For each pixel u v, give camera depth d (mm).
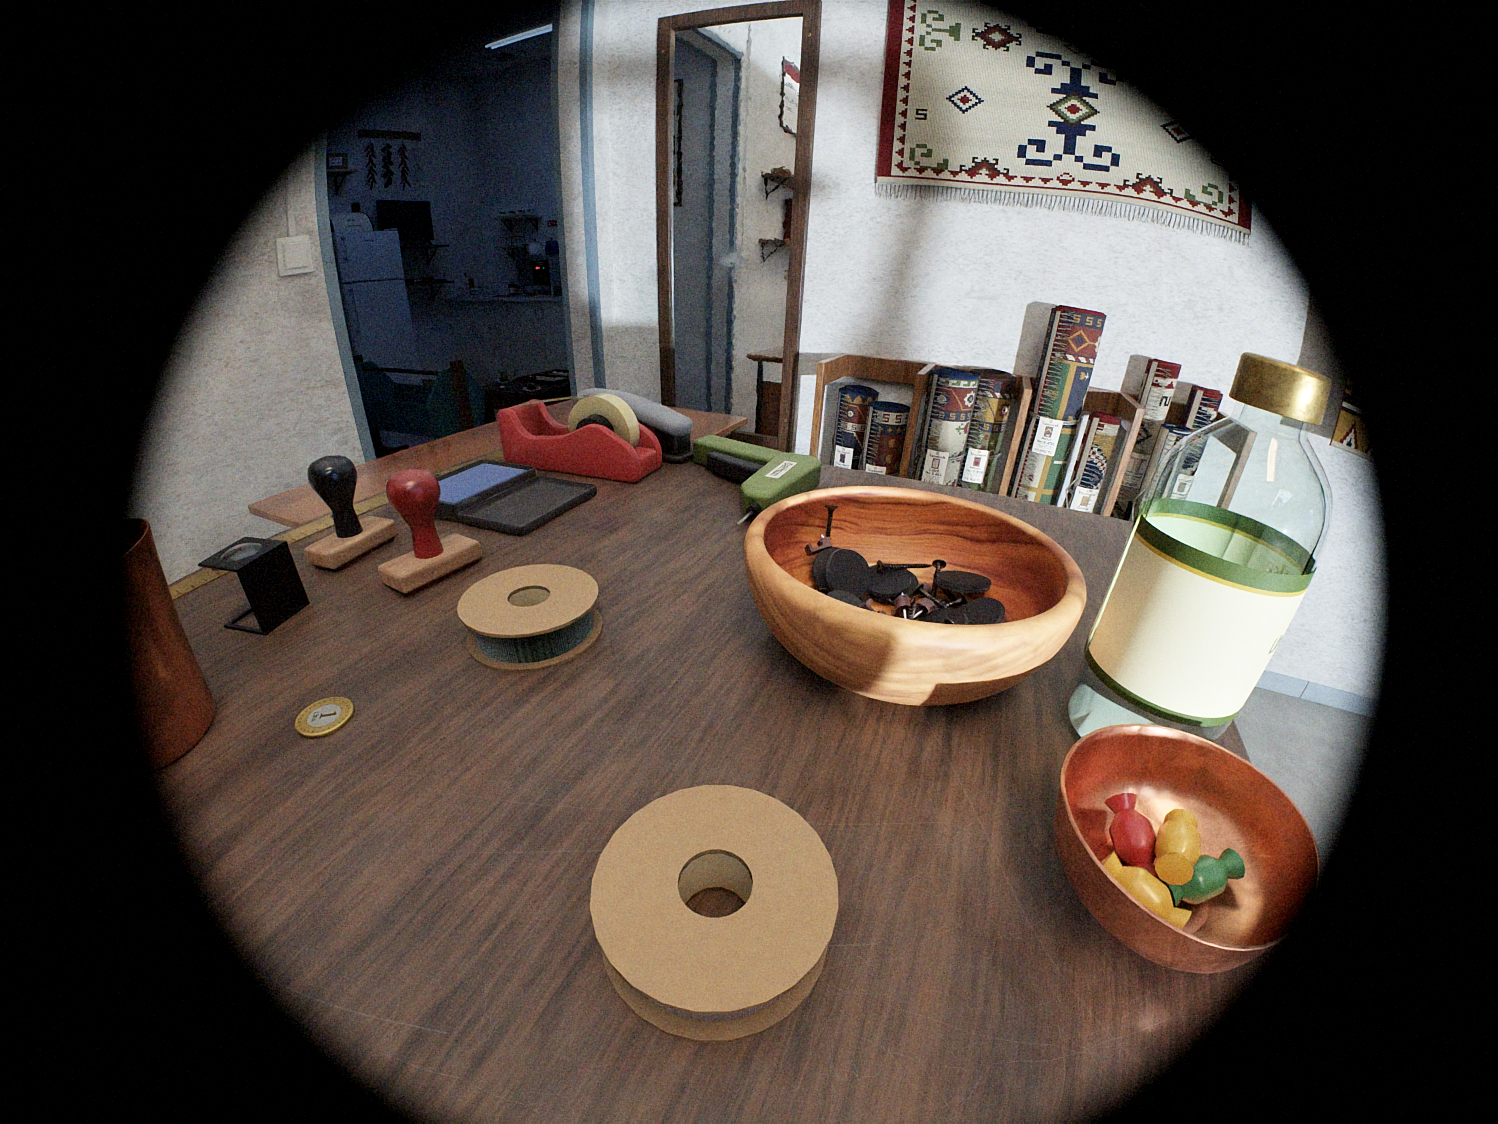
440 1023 135
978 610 280
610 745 231
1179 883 157
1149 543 195
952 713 257
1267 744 1463
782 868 161
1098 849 186
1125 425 1377
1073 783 193
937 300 1609
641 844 166
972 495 521
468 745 226
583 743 231
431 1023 134
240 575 261
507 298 4717
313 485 328
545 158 4558
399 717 237
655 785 214
